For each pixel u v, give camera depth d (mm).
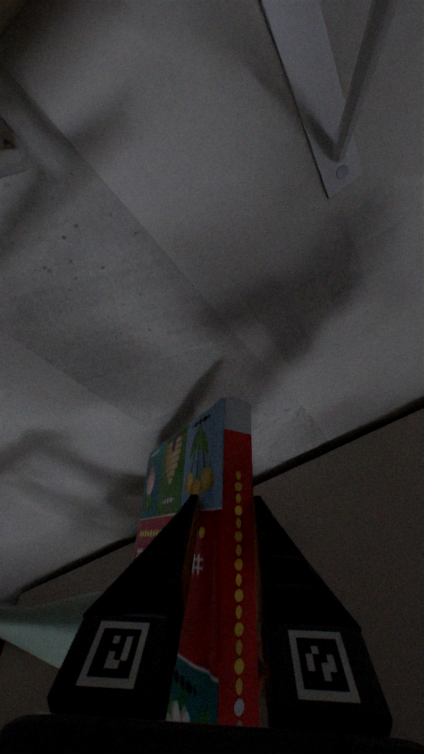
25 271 194
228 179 178
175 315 231
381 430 347
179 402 294
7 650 467
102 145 159
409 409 361
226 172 175
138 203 179
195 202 183
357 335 272
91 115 151
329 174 181
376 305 254
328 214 199
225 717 121
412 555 265
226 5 134
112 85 145
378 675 233
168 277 211
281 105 159
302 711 83
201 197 182
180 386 280
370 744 72
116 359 249
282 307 241
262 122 163
